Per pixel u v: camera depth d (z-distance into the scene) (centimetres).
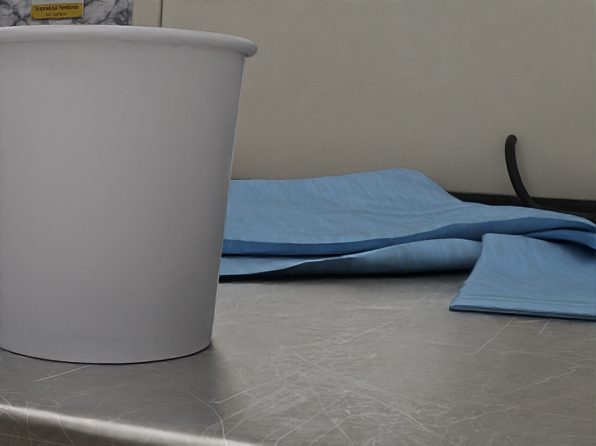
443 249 35.6
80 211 20.1
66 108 19.7
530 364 22.2
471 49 65.6
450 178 66.6
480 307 28.7
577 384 20.4
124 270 20.5
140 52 19.8
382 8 66.9
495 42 65.1
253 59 69.6
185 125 20.7
